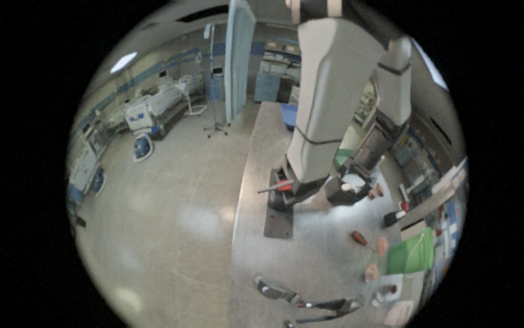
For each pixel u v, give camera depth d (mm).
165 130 1748
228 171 1395
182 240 860
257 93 2406
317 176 164
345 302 138
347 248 248
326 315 129
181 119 2009
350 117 89
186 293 554
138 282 352
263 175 348
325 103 75
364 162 238
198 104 2513
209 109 2324
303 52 57
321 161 144
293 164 180
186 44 1116
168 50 1013
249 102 2738
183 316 354
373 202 354
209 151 1539
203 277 710
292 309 150
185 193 1140
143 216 841
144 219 828
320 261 227
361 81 52
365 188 250
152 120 1185
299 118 118
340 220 297
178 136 1664
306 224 281
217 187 1254
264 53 1700
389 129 135
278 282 193
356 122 3825
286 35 1282
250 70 2239
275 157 398
